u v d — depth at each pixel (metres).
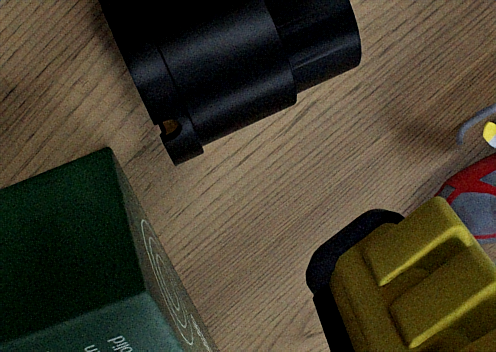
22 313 0.239
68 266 0.248
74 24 0.246
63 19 0.243
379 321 0.076
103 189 0.268
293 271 0.368
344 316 0.082
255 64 0.207
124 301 0.235
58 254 0.252
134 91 0.271
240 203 0.326
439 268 0.075
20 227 0.265
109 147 0.283
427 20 0.288
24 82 0.255
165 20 0.202
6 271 0.252
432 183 0.355
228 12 0.203
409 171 0.344
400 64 0.299
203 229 0.330
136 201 0.295
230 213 0.328
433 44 0.297
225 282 0.359
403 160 0.338
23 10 0.236
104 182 0.271
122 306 0.236
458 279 0.072
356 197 0.345
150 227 0.307
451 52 0.303
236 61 0.206
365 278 0.082
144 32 0.200
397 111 0.316
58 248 0.254
